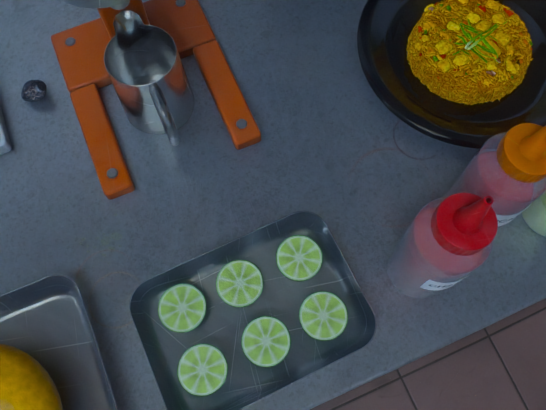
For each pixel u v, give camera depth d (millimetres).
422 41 582
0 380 439
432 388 1347
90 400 494
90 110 577
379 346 510
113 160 557
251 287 502
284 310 520
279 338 487
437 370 1362
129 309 499
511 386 1346
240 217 554
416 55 587
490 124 578
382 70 593
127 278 534
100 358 480
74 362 506
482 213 365
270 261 536
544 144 394
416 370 1362
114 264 539
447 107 587
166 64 588
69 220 555
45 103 601
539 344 1379
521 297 524
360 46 599
